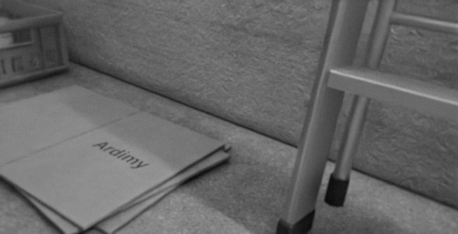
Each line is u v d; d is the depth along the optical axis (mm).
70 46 1364
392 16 577
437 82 734
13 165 768
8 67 1136
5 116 940
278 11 878
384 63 778
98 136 884
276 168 859
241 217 712
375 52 596
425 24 555
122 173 765
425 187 799
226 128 1008
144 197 720
